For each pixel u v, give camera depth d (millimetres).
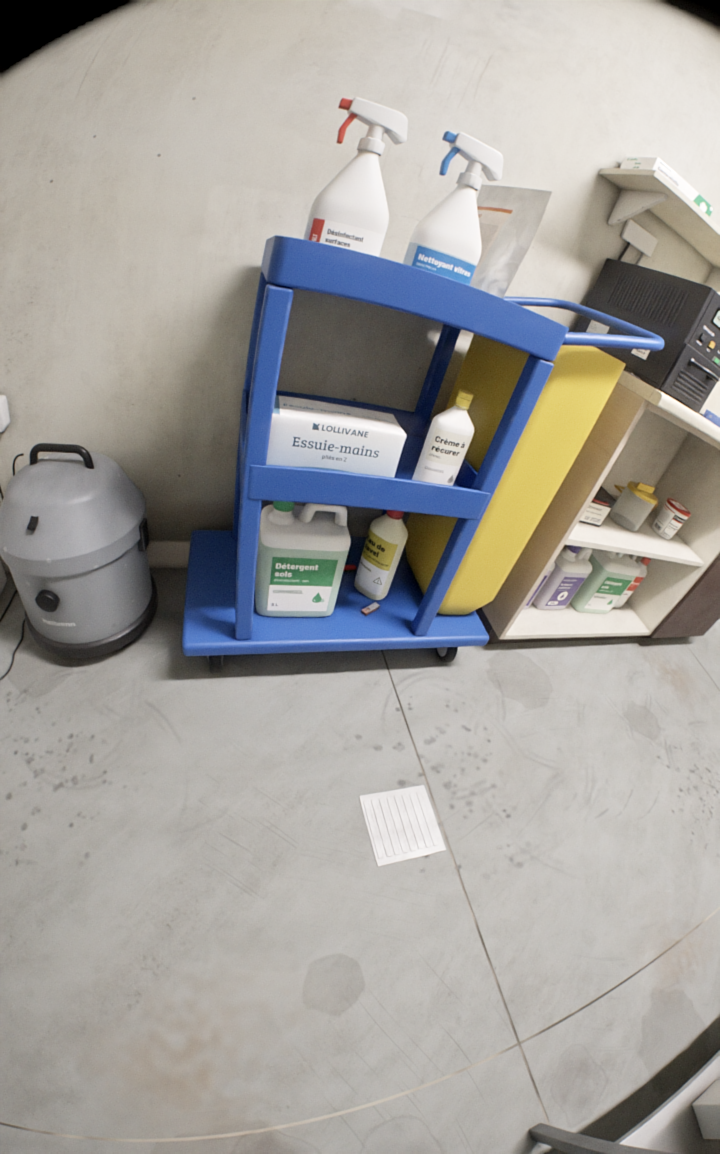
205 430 939
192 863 710
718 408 1271
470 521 830
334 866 791
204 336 770
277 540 817
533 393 643
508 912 812
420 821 907
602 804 1071
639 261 806
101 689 879
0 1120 232
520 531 951
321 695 1063
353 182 370
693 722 1436
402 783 961
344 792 907
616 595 1472
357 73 389
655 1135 355
